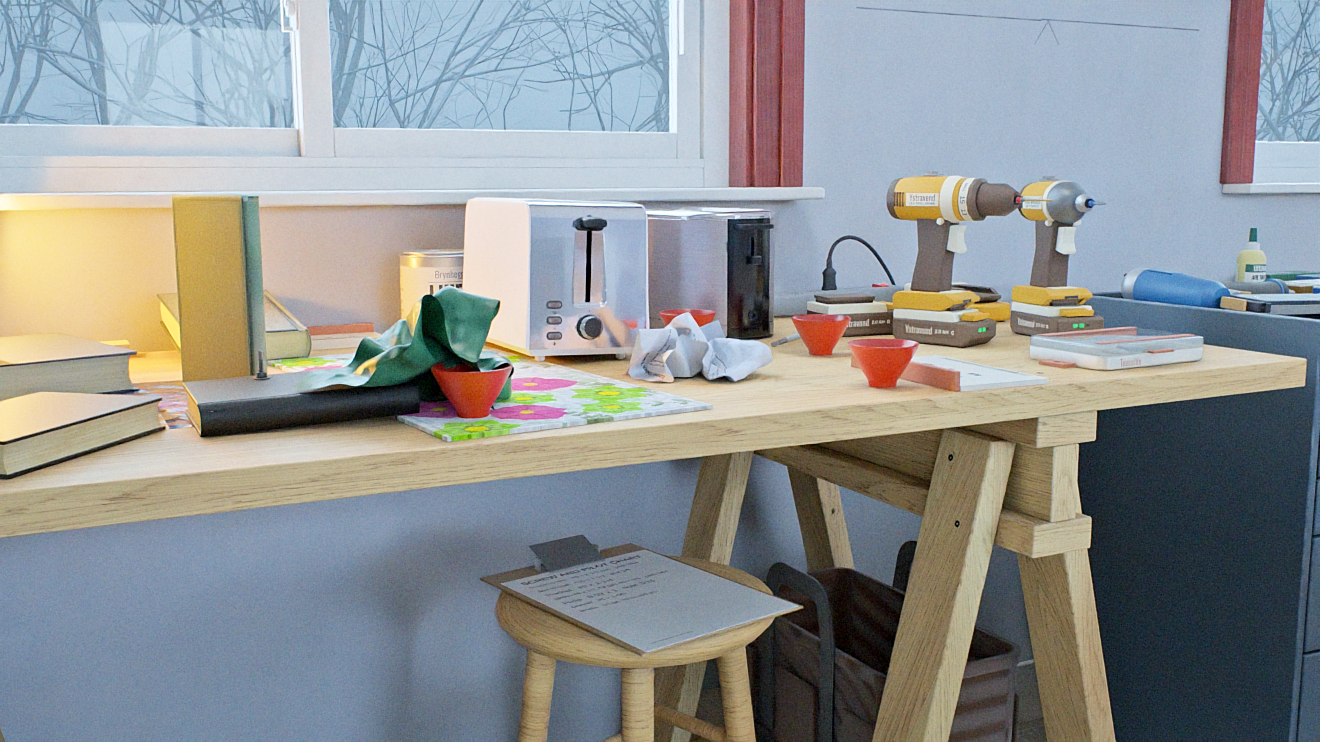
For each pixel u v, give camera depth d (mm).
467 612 1963
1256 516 1730
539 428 1141
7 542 1655
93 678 1726
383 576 1894
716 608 1394
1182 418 1831
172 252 1699
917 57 2209
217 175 1764
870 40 2160
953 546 1464
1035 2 2312
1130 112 2455
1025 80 2326
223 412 1112
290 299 1778
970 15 2248
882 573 2328
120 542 1718
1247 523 1744
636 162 2052
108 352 1343
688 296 1754
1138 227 2506
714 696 2053
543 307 1508
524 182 1970
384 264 1832
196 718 1796
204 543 1769
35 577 1676
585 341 1536
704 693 2065
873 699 1597
